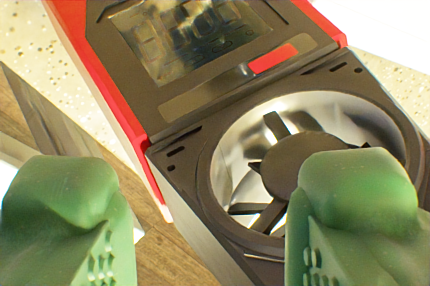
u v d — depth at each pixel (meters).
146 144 0.197
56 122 0.754
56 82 0.328
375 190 0.109
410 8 0.314
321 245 0.107
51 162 0.115
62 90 0.331
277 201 0.173
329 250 0.104
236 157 0.195
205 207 0.172
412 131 0.173
